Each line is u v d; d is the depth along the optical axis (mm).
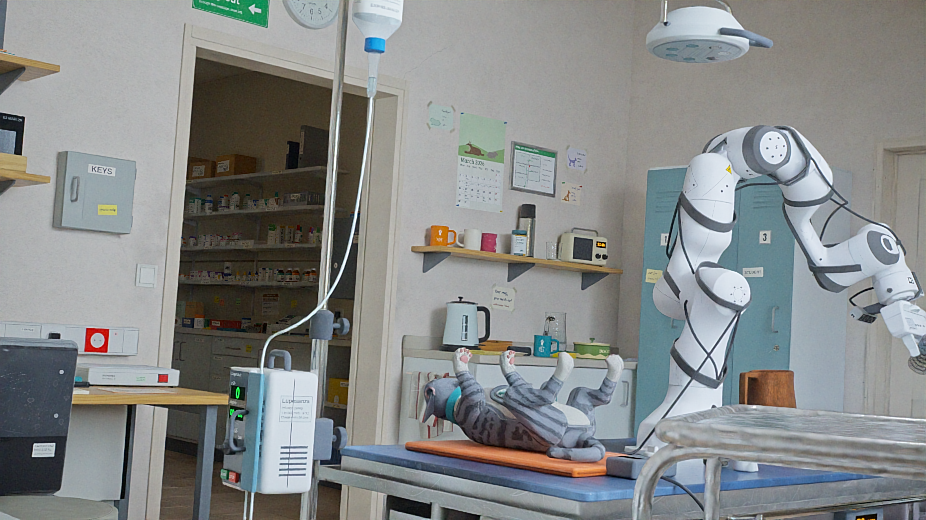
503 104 5475
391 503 1966
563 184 5763
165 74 4252
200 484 3644
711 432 1140
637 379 5317
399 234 5008
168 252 4242
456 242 5120
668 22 2069
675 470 1954
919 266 5025
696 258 2434
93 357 4051
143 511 4179
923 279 5006
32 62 3634
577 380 5099
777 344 4807
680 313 2426
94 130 4060
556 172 5706
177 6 4288
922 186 5048
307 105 8300
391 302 4974
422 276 5114
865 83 5156
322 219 8041
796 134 2479
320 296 1996
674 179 5268
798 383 4818
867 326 5028
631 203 6060
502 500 1805
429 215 5145
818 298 4935
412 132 5079
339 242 7408
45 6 3942
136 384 3774
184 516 5668
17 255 3869
